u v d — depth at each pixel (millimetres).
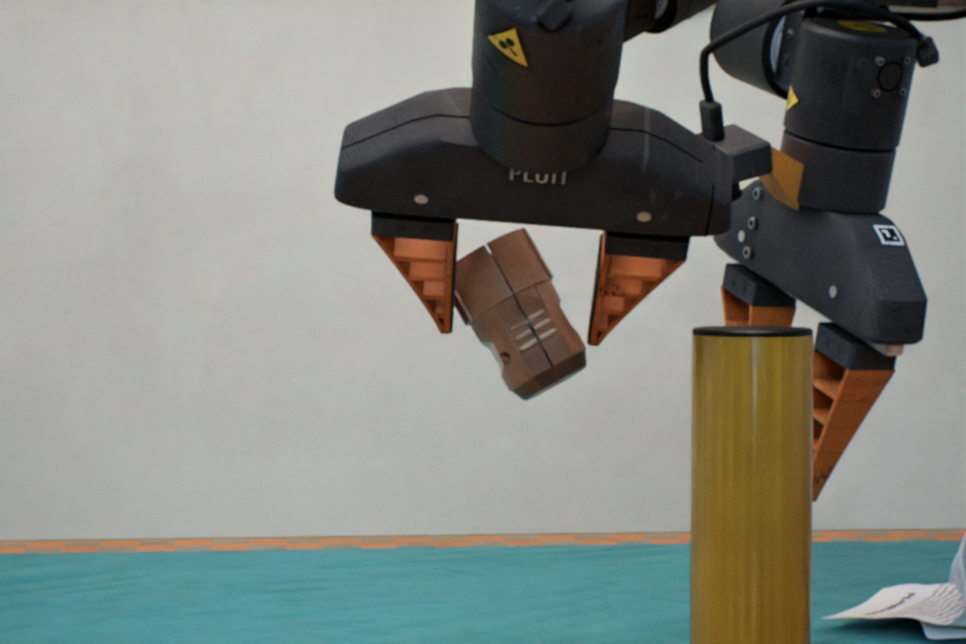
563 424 1819
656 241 912
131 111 1778
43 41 1770
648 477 1827
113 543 1553
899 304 1025
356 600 1316
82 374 1783
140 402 1788
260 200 1790
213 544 1549
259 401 1796
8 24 1767
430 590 1352
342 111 1793
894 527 1847
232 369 1793
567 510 1822
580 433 1821
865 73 1040
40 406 1781
